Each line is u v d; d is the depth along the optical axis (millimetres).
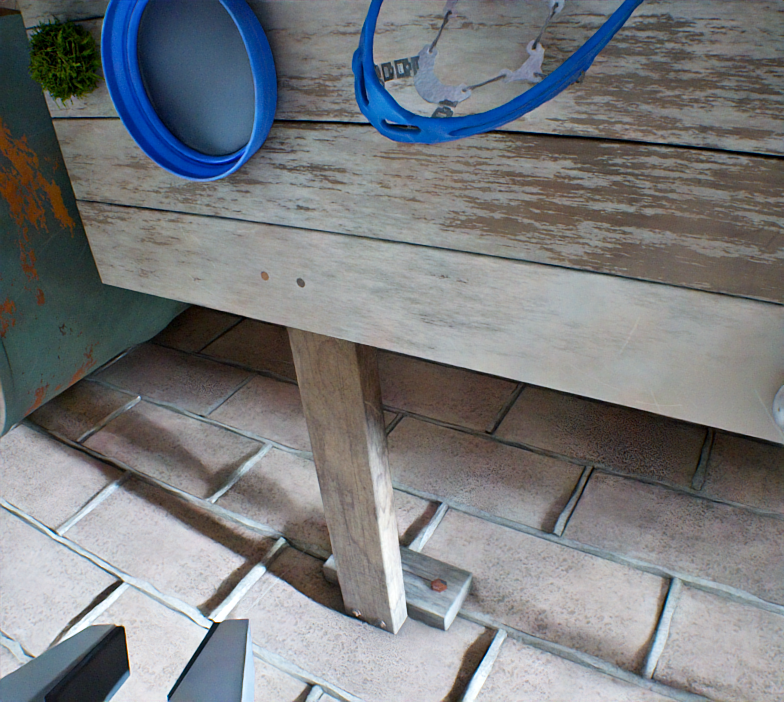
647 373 492
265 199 598
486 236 503
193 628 1027
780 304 416
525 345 537
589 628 963
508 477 1250
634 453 1268
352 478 823
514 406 1426
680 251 432
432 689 909
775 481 1164
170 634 1021
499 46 421
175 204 664
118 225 731
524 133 448
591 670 906
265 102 511
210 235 660
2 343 750
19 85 771
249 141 527
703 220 413
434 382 1527
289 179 572
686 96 379
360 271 585
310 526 1192
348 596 989
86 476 1357
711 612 960
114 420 1517
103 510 1270
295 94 521
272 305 668
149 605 1071
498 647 947
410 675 931
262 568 1109
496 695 892
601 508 1159
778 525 1078
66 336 845
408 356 1622
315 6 471
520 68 399
